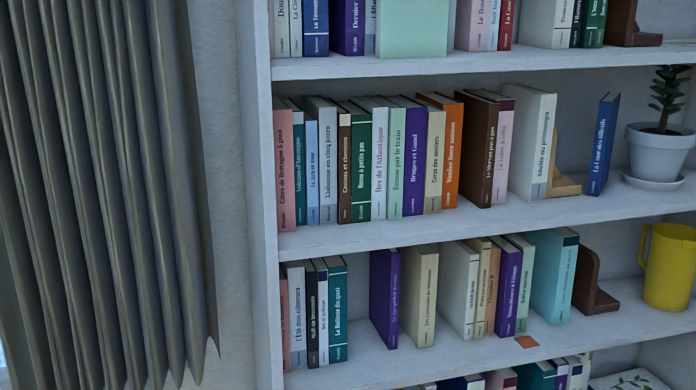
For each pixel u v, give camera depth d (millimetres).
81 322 937
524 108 1104
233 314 1201
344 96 1092
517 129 1133
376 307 1197
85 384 971
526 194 1124
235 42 1033
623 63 984
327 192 993
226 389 1253
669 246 1237
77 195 868
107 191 877
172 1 934
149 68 896
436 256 1095
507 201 1124
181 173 925
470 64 907
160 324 1025
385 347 1156
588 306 1256
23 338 966
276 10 899
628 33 1069
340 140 962
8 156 867
